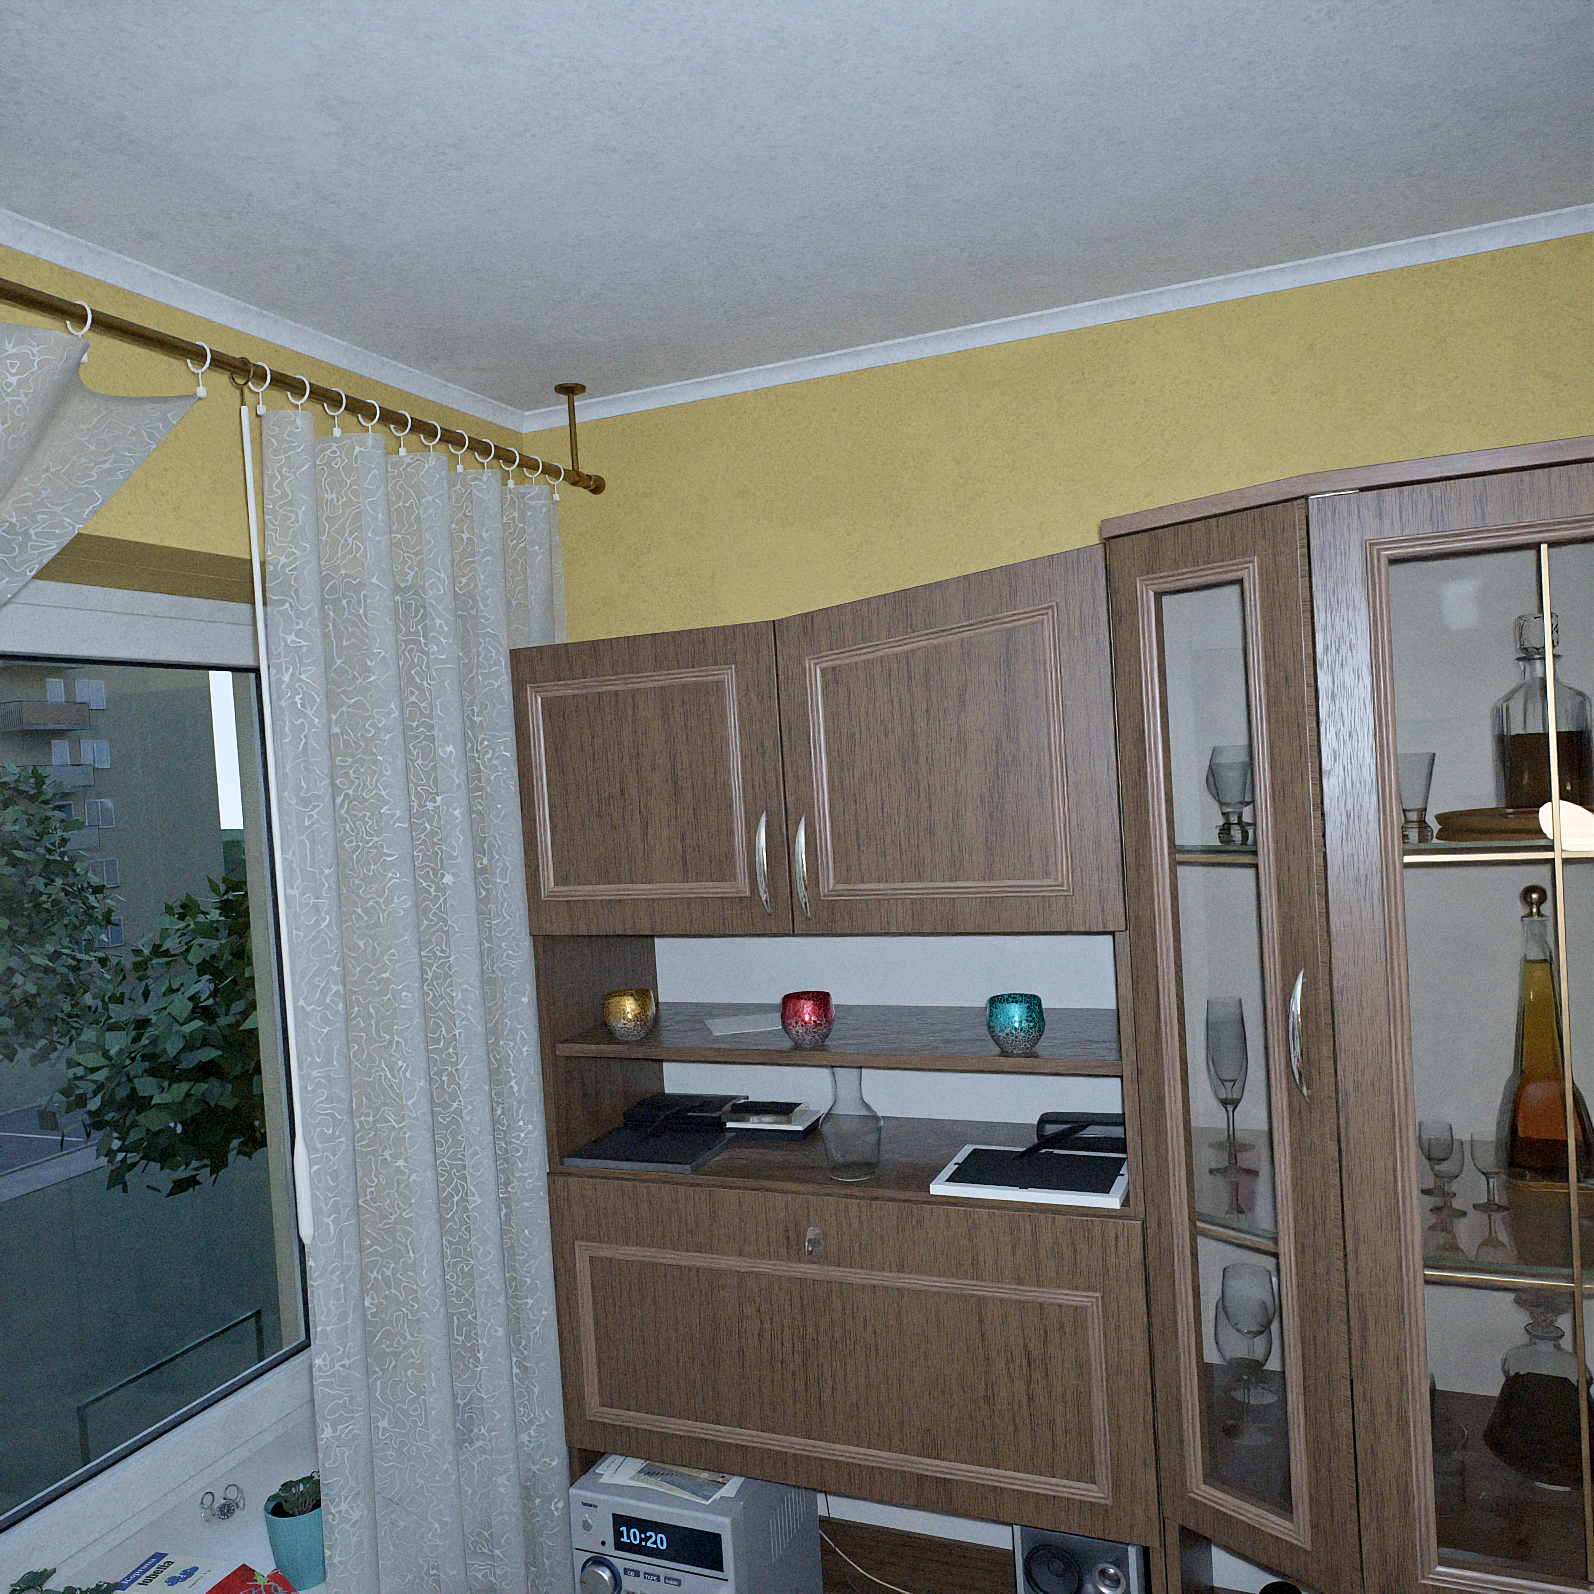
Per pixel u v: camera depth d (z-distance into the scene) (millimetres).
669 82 1206
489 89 1198
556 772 1869
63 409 1330
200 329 1642
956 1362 1679
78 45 1088
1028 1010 1671
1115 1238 1590
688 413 2164
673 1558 1815
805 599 2100
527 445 2290
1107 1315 1599
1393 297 1747
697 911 1792
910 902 1671
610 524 2233
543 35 1117
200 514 1628
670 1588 1818
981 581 1613
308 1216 1503
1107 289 1832
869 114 1290
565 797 1865
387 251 1545
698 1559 1800
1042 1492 1638
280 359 1766
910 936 2046
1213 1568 1915
